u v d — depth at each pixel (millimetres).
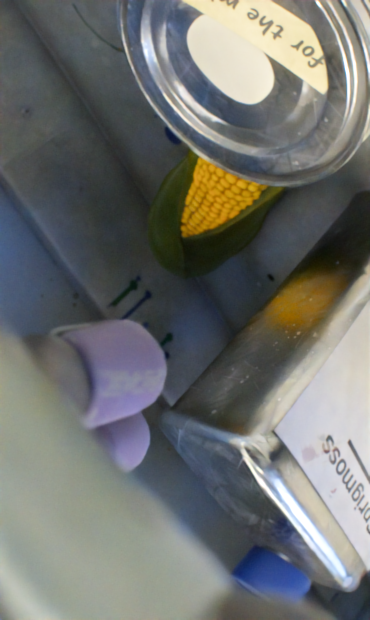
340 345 175
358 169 246
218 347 450
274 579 187
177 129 194
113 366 68
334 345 175
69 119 355
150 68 174
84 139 364
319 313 188
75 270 369
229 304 428
